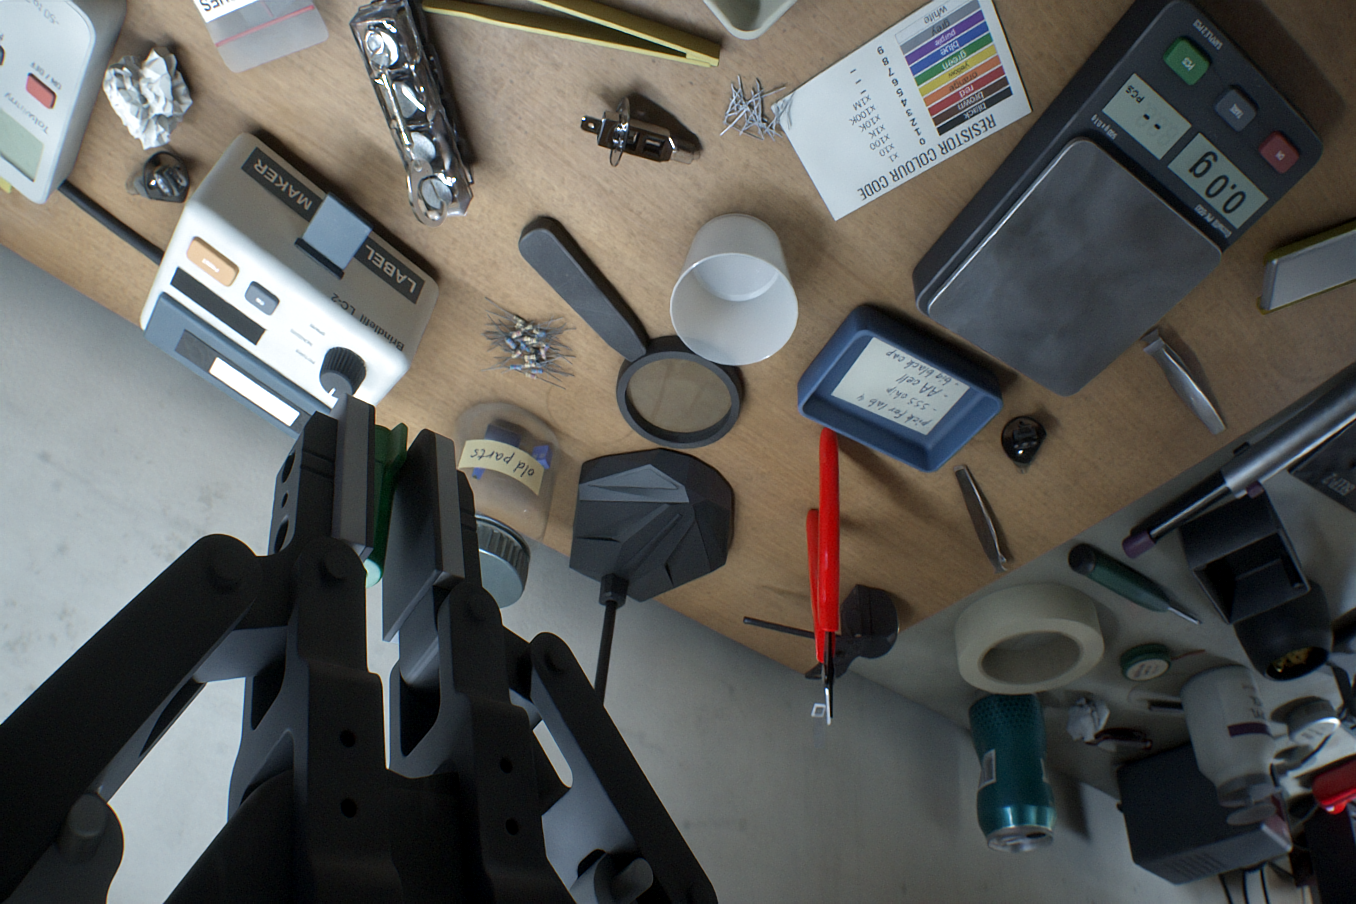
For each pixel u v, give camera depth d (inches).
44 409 15.30
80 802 3.06
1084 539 19.94
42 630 13.49
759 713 23.80
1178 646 23.30
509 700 5.37
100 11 11.01
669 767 20.94
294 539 5.14
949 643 24.09
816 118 12.01
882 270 13.87
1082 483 17.23
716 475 18.00
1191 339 14.19
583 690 5.97
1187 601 21.56
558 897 4.29
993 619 21.56
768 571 20.76
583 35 11.12
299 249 12.63
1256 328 13.84
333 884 3.44
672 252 14.04
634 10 11.21
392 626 5.96
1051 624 20.98
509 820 4.55
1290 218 12.22
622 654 21.77
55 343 16.05
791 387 16.05
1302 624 19.70
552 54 11.76
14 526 13.94
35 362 15.58
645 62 11.72
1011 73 11.21
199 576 4.24
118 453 15.95
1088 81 10.68
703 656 23.52
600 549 18.88
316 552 4.97
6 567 13.53
